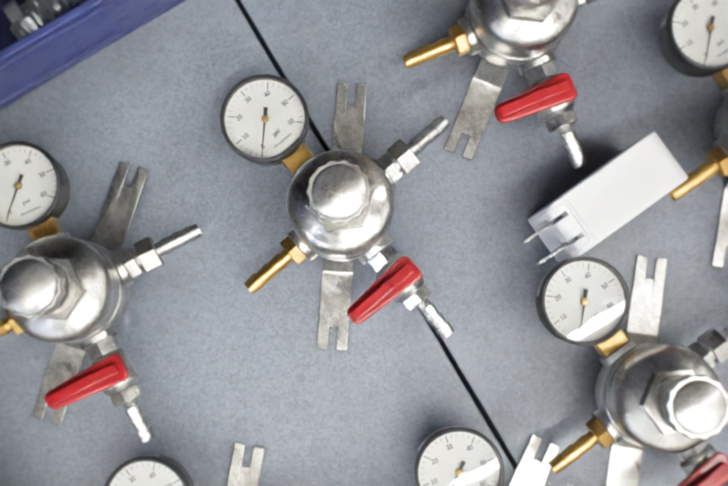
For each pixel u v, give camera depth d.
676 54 0.576
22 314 0.498
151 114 0.621
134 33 0.624
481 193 0.619
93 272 0.542
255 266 0.617
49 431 0.612
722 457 0.559
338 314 0.613
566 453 0.574
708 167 0.581
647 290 0.614
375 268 0.578
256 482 0.609
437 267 0.617
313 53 0.623
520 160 0.620
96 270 0.542
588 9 0.624
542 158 0.620
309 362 0.614
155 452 0.611
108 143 0.620
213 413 0.613
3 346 0.615
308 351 0.614
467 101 0.619
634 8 0.624
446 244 0.617
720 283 0.616
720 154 0.579
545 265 0.617
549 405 0.613
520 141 0.620
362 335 0.615
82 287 0.531
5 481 0.611
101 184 0.619
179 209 0.618
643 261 0.615
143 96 0.622
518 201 0.619
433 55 0.585
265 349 0.614
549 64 0.582
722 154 0.579
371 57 0.623
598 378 0.585
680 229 0.618
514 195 0.619
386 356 0.614
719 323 0.615
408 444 0.611
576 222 0.551
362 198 0.500
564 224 0.552
